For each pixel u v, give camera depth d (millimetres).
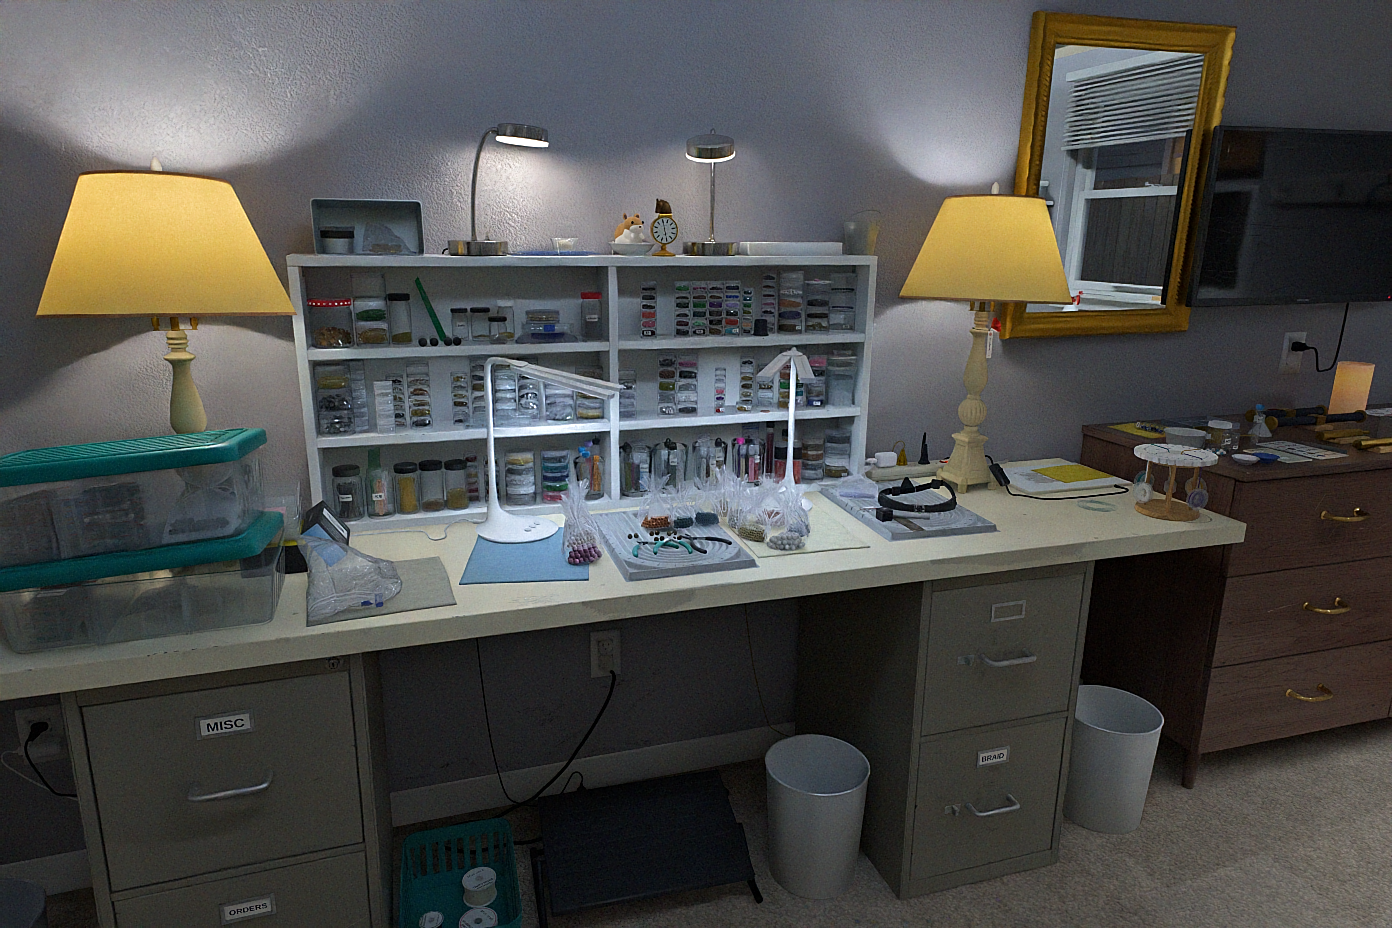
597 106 1784
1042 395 2293
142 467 1225
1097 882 1882
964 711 1748
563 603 1409
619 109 1798
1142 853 1971
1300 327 2502
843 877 1822
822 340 1927
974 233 1822
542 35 1722
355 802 1405
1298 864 1951
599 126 1795
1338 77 2329
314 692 1341
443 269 1752
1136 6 2100
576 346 1765
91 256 1317
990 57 2019
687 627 2140
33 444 1631
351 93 1647
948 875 1841
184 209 1362
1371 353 2609
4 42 1481
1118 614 2282
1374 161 2344
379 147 1682
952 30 1975
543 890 1766
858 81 1938
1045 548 1683
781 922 1760
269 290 1449
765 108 1889
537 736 2087
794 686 2278
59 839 1815
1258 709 2114
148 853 1325
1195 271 2262
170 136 1579
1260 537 1978
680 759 2216
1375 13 2314
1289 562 2025
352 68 1638
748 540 1686
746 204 1928
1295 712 2157
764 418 1931
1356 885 1896
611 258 1742
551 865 1762
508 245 1796
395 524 1740
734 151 1743
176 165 1592
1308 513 2004
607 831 1839
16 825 1784
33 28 1488
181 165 1594
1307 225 2330
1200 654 2056
